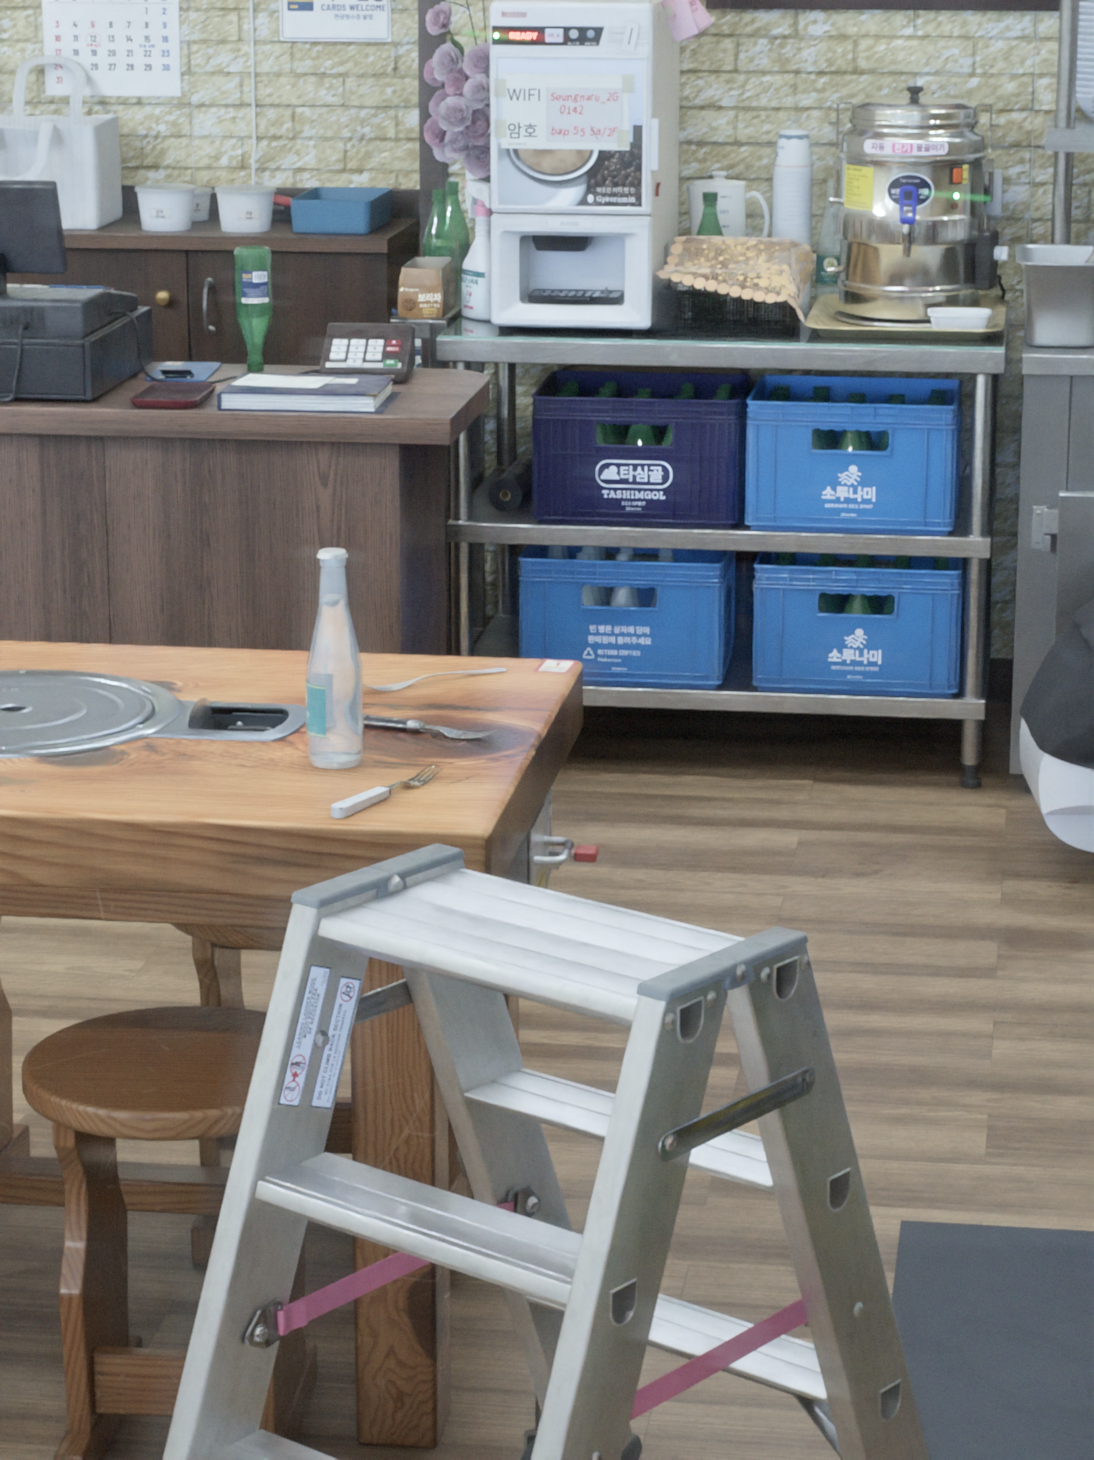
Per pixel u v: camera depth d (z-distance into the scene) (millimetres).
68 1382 3645
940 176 6131
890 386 6355
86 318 5757
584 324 6146
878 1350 3203
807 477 6130
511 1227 2982
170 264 7184
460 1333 4019
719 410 6119
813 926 5469
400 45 7371
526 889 3173
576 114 6049
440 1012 3249
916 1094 4760
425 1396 3719
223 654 4189
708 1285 4148
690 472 6154
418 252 7474
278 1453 3096
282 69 7414
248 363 6065
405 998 3254
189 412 5675
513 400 6718
